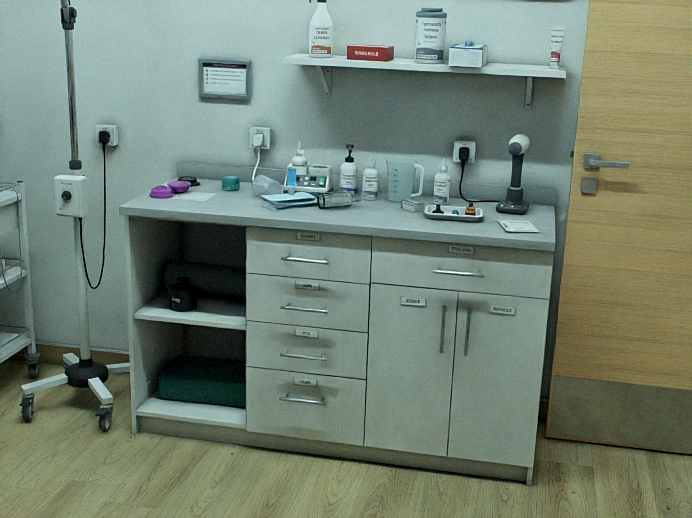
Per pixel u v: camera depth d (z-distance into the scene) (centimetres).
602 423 354.8
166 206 327.3
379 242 311.7
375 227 308.7
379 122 356.3
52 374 404.4
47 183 392.0
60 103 380.8
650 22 312.7
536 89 341.2
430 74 347.5
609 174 329.0
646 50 315.3
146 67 369.1
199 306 351.5
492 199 352.5
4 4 373.9
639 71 317.6
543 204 349.2
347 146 346.8
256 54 358.7
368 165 343.8
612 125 324.3
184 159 376.6
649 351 343.6
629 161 326.4
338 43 351.2
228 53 360.9
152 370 364.2
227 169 370.7
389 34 346.5
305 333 326.3
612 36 316.3
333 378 328.9
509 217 328.0
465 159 347.3
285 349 329.6
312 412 334.3
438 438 327.1
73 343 410.9
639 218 331.1
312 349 327.5
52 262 401.8
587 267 339.7
